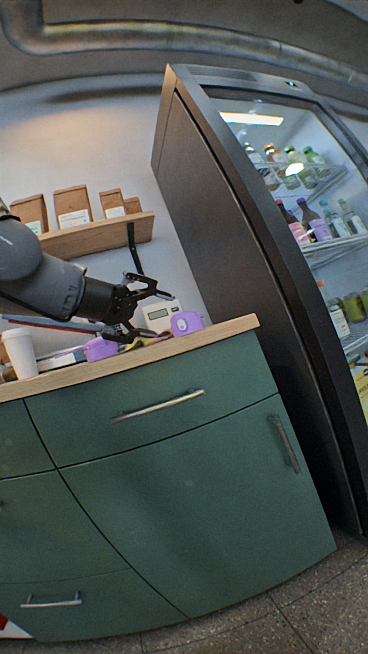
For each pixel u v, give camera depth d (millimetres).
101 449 348
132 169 1162
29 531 243
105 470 337
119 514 312
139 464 357
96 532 285
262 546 349
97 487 321
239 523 360
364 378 603
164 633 197
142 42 872
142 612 213
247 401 444
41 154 1041
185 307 1051
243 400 442
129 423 376
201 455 391
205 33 915
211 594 272
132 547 290
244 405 440
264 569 325
